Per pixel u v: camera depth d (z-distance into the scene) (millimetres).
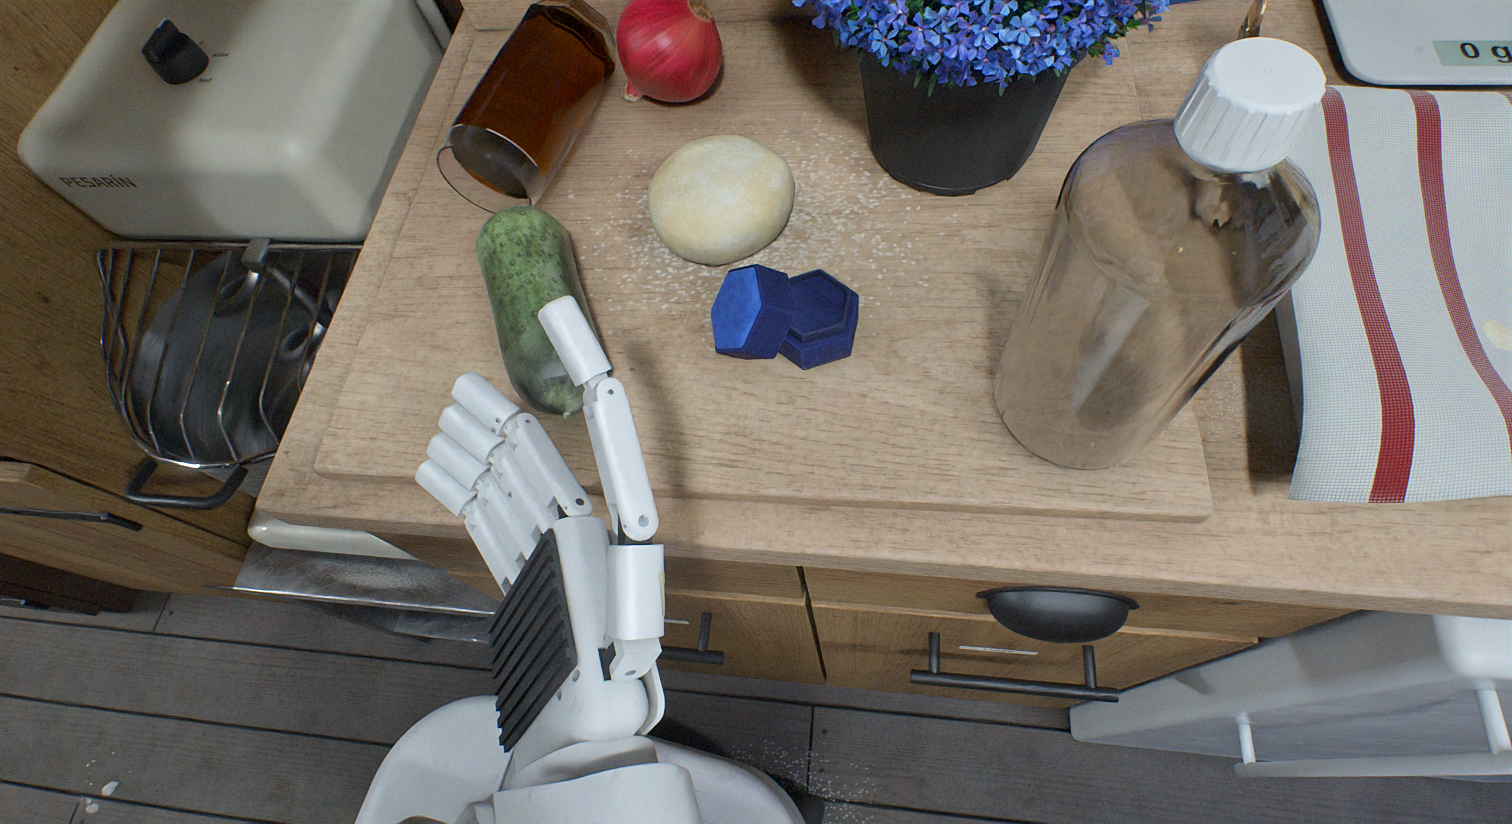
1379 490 337
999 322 440
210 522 911
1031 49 330
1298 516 391
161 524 849
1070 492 391
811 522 416
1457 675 407
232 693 1292
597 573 286
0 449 689
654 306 470
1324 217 391
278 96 597
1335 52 532
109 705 1305
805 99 538
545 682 271
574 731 257
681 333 459
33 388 707
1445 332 364
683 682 1227
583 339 254
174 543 897
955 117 414
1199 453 393
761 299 401
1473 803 1047
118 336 718
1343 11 524
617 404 256
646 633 247
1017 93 400
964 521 408
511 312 418
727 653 922
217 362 824
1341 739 726
